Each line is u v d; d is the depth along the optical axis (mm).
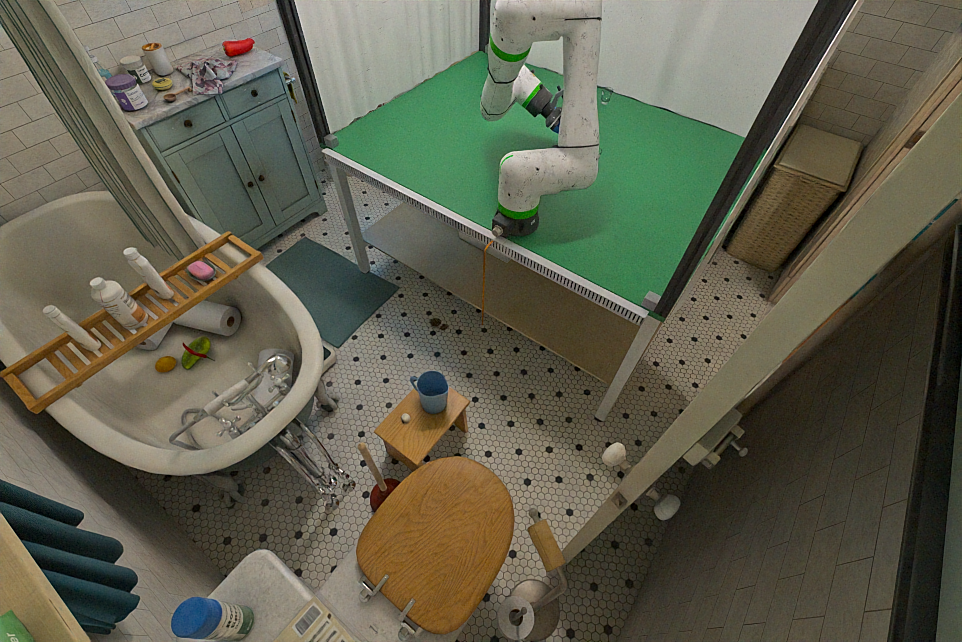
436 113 1941
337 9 1594
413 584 1163
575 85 1262
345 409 1928
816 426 964
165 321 1431
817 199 2086
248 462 1415
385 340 2147
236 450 1202
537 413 1935
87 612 666
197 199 2023
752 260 2482
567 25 1192
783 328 389
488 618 1488
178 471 1172
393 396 1970
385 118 1908
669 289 1212
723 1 1636
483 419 1914
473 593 1155
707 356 2130
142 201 1583
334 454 1809
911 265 943
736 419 582
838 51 2070
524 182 1329
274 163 2261
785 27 1579
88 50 1670
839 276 332
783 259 2385
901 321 872
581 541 1113
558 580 1558
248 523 1648
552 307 1990
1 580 412
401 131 1850
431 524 1251
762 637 716
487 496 1300
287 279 2360
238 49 2000
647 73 1950
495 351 2122
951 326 701
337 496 1712
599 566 1587
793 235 2259
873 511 635
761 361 424
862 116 2169
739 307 2315
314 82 1603
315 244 2514
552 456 1823
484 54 2297
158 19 1870
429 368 2059
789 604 698
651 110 1993
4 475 918
